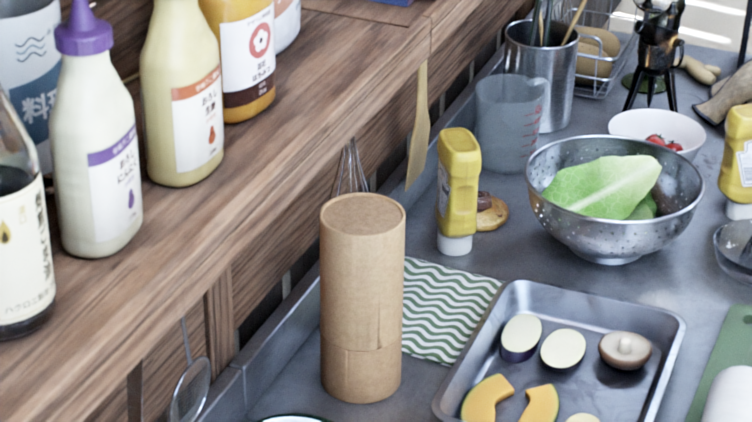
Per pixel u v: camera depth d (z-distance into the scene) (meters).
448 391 1.364
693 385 1.435
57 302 0.766
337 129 0.952
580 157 1.718
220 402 1.318
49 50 0.820
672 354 1.414
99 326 0.747
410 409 1.396
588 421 1.361
